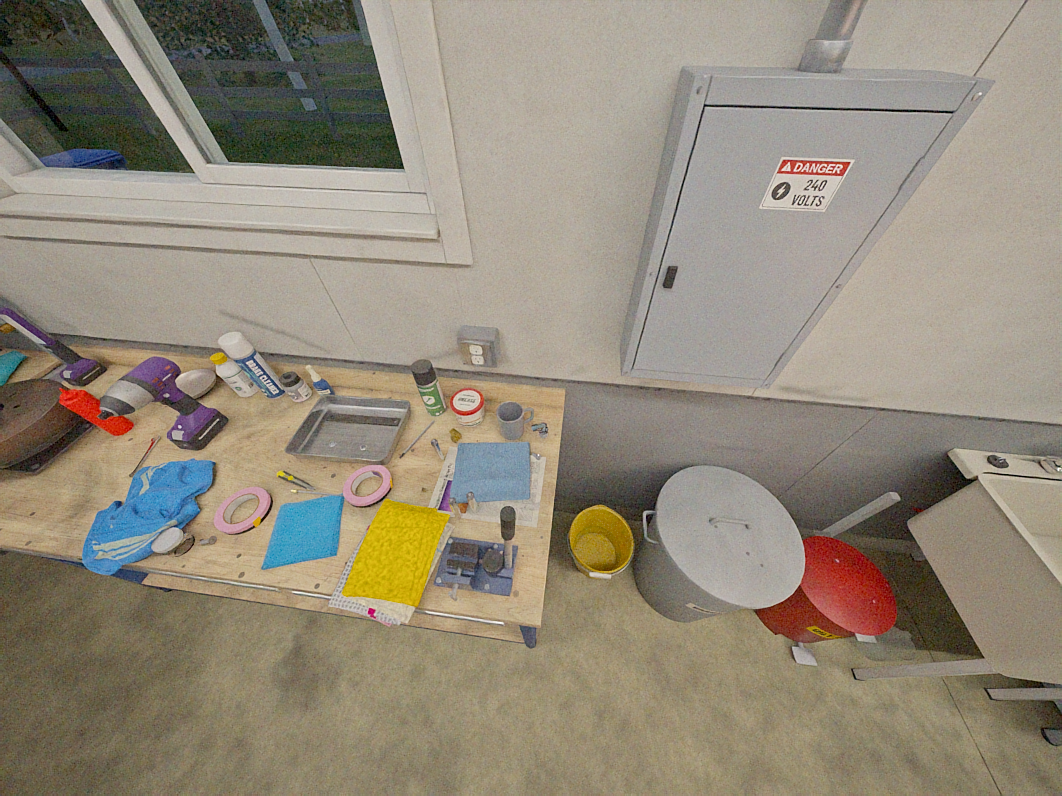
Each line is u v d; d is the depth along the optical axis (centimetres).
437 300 89.8
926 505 134.1
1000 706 131.4
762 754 122.8
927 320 77.3
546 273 80.3
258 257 86.7
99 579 160.1
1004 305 72.7
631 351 79.7
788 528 114.5
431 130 60.9
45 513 89.7
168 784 117.7
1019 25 45.2
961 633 146.9
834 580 122.5
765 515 116.6
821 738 125.5
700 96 45.7
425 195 76.9
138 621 149.2
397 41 58.5
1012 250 64.9
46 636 145.5
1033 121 51.7
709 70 47.5
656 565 126.9
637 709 130.7
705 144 49.3
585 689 134.6
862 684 135.7
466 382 110.8
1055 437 99.0
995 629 94.6
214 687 134.7
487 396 114.2
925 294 73.1
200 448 102.2
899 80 42.3
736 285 64.4
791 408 103.4
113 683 135.4
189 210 81.4
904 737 125.7
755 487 124.4
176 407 97.1
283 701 132.0
